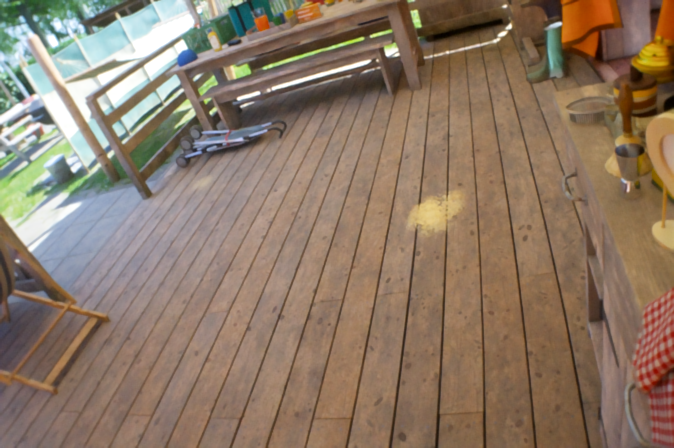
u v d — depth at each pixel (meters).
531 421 1.394
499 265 1.990
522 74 3.496
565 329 1.621
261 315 2.231
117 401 2.048
